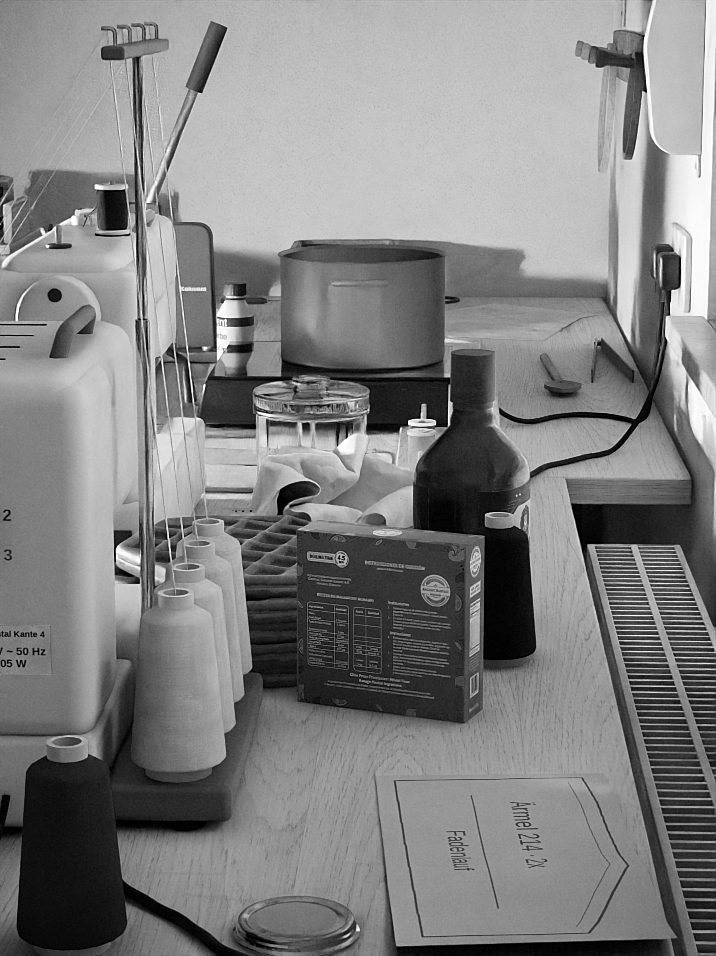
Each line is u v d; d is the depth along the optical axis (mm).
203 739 1432
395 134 3907
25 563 1392
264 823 1455
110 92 3912
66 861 1232
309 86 3897
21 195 3954
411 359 2783
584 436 2713
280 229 3948
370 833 1437
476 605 1653
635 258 3347
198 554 1553
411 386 2723
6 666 1405
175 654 1420
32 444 1377
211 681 1435
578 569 2091
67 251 1961
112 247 1996
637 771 1703
